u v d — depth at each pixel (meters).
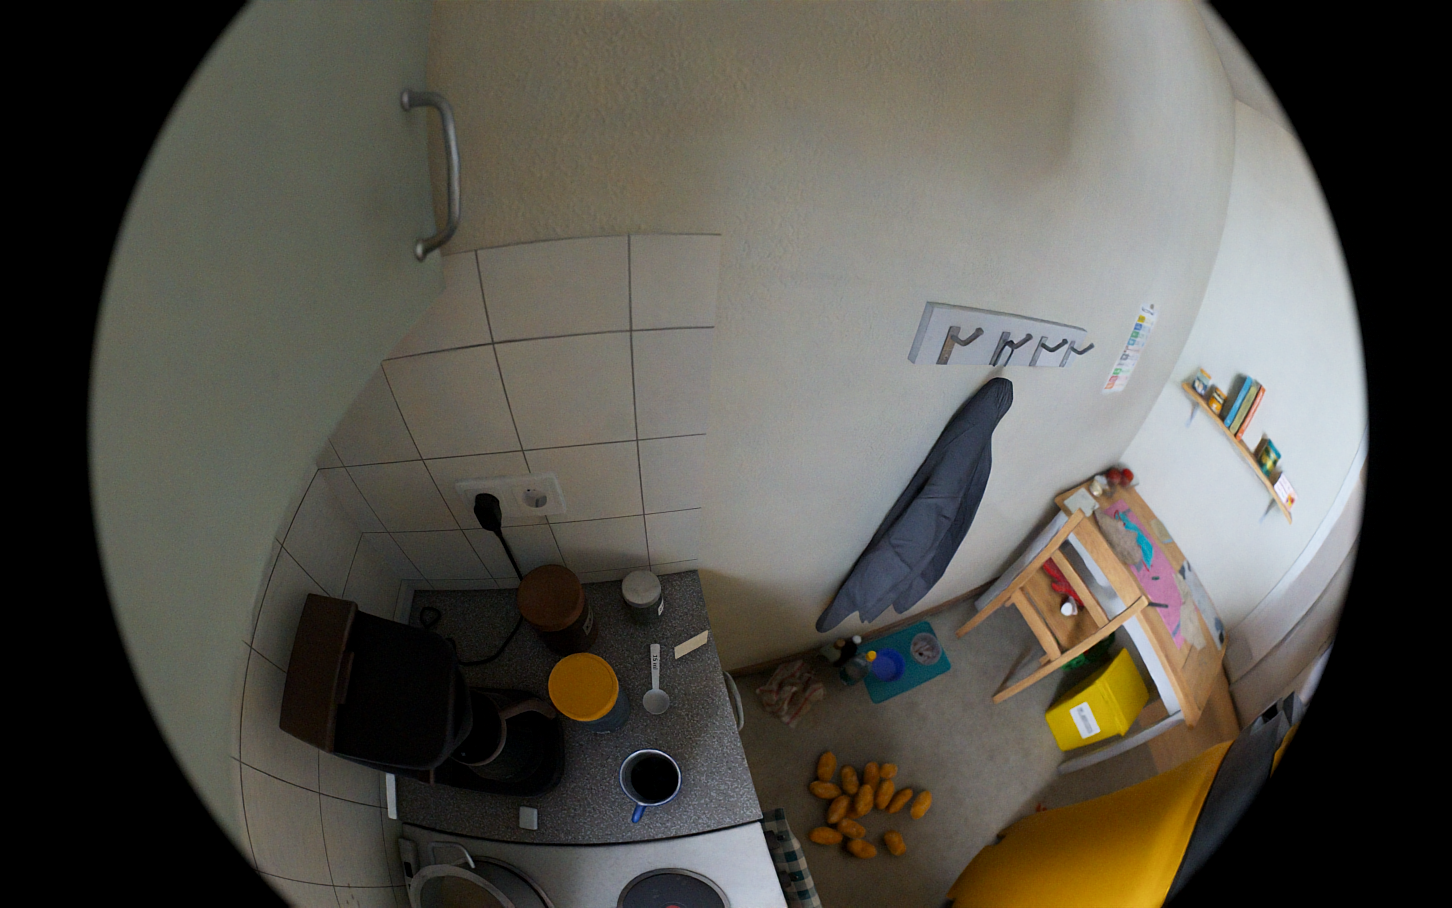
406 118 0.165
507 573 0.610
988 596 1.482
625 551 0.639
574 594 0.520
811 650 1.353
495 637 0.562
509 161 0.263
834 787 0.947
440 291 0.283
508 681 0.508
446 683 0.252
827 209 0.366
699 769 0.449
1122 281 0.534
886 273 0.430
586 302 0.364
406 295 0.224
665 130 0.284
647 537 0.627
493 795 0.353
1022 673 1.261
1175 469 0.958
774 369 0.484
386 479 0.420
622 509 0.569
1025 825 0.643
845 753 1.080
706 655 0.600
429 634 0.283
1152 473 1.087
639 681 0.551
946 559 0.775
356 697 0.205
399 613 0.522
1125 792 0.374
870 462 0.660
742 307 0.420
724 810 0.400
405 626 0.281
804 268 0.406
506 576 0.615
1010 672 1.275
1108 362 0.706
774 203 0.352
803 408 0.539
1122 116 0.283
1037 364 0.591
